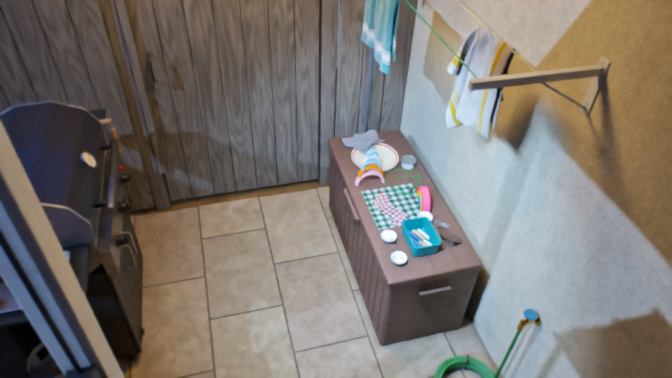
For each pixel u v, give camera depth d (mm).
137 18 2546
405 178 2841
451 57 2583
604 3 1563
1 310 1724
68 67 2589
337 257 3112
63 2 2387
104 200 2213
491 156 2350
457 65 1933
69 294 1095
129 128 2903
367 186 2779
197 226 3260
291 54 2898
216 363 2566
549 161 1942
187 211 3357
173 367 2541
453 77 2595
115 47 2606
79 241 1934
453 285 2466
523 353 2334
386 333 2593
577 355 1951
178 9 2571
